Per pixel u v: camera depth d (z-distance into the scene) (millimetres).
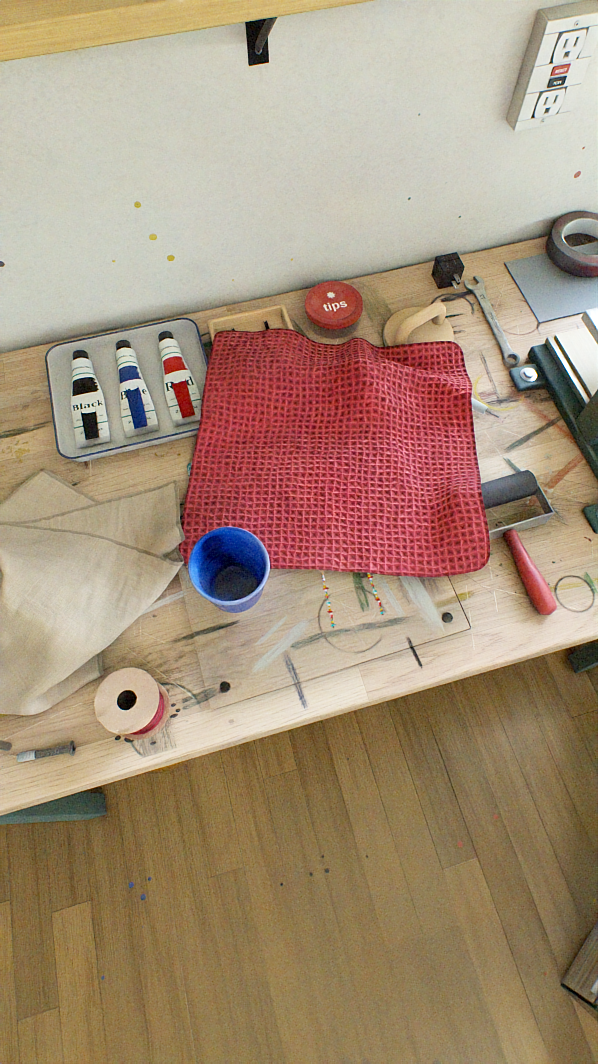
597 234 938
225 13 410
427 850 1349
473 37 671
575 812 1379
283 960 1266
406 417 796
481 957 1265
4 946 1282
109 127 650
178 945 1279
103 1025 1224
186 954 1272
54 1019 1229
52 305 828
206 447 781
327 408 802
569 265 903
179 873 1335
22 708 632
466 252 951
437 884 1321
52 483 762
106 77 609
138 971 1261
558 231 915
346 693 656
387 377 790
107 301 847
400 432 791
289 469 762
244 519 732
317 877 1329
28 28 389
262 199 773
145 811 1388
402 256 922
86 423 796
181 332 870
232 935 1286
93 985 1252
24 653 650
